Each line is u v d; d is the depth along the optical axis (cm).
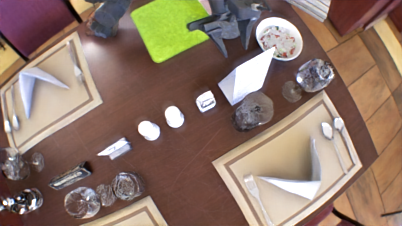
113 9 47.8
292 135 64.8
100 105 66.6
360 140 64.6
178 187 62.1
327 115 66.0
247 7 34.1
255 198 61.0
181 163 63.5
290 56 66.2
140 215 60.0
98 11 47.0
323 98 67.1
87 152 63.7
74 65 67.5
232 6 35.9
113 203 60.8
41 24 87.1
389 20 163.8
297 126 65.2
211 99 59.4
